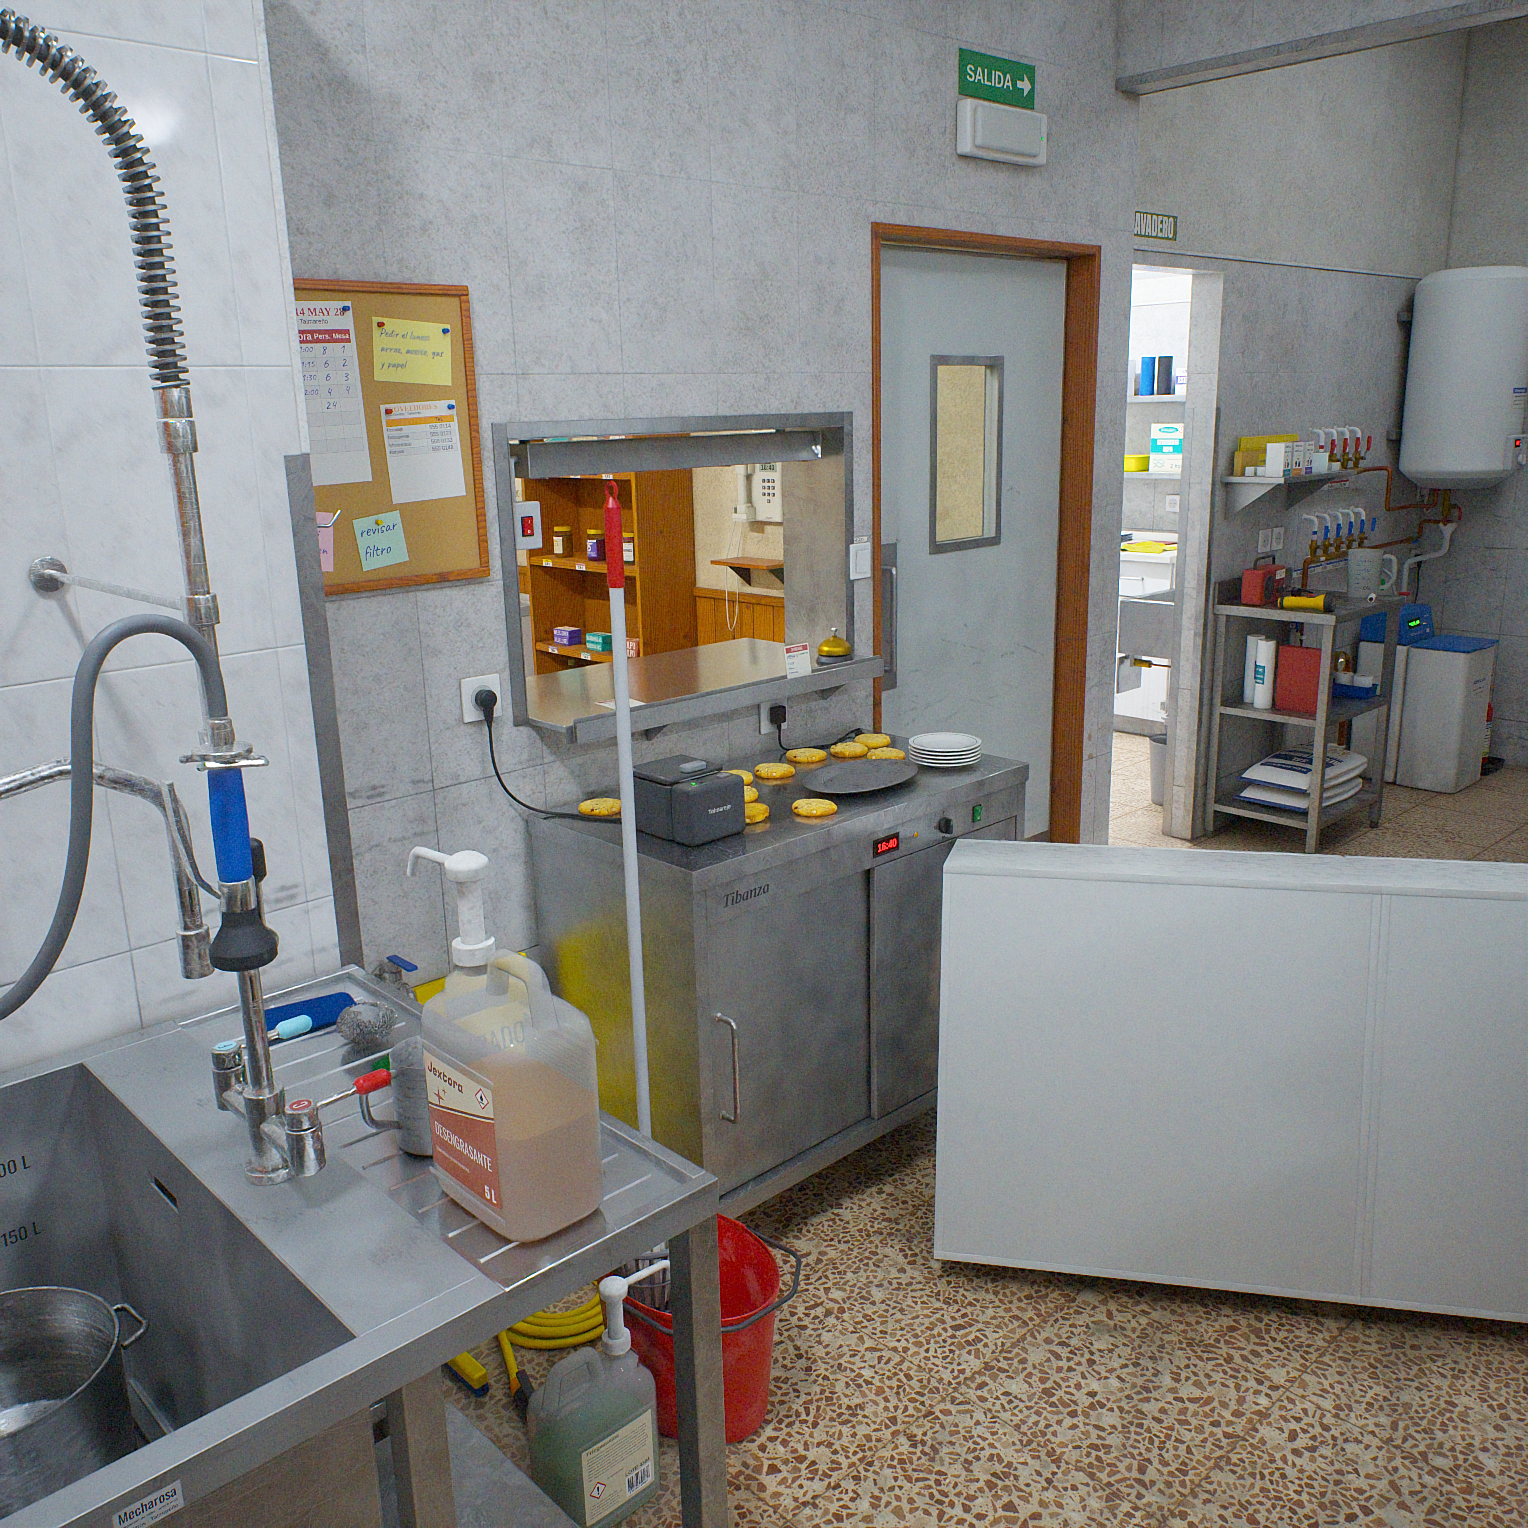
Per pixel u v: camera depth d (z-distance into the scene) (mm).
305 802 1954
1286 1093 2423
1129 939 2461
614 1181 1463
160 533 1753
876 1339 2456
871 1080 2820
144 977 1836
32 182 1587
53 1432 1474
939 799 2783
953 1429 2236
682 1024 2454
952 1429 2237
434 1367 1230
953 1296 2568
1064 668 4026
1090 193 3638
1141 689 6642
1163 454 6830
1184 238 4432
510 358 2512
